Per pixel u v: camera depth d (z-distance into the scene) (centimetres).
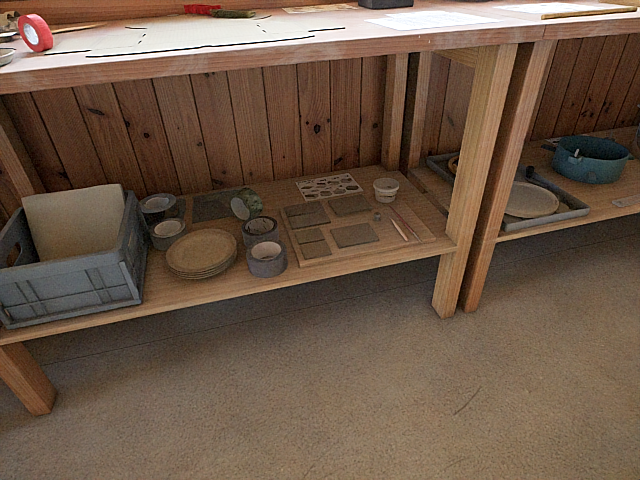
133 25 92.8
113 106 120.3
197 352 120.8
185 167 137.0
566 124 170.5
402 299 136.1
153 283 102.3
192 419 103.1
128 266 94.2
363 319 129.3
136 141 127.9
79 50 68.2
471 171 97.8
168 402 107.4
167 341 124.7
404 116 148.1
